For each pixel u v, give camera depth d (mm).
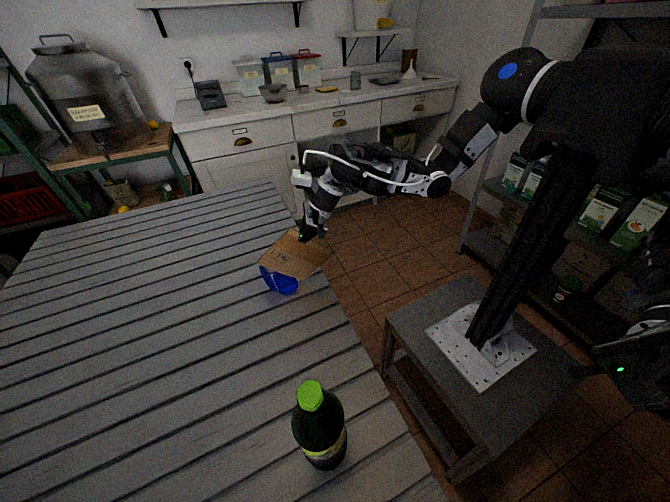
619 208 1020
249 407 462
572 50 1289
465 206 2223
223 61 1785
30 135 1505
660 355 223
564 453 987
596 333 1189
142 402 477
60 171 1382
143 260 773
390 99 1781
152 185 1995
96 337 582
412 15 2091
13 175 1625
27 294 695
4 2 1310
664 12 731
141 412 468
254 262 738
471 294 984
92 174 1855
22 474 407
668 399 198
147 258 775
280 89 1557
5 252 1696
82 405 478
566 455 983
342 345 540
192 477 394
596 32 1186
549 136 427
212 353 542
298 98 1686
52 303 662
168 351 549
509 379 755
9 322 624
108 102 1341
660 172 1139
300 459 404
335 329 581
